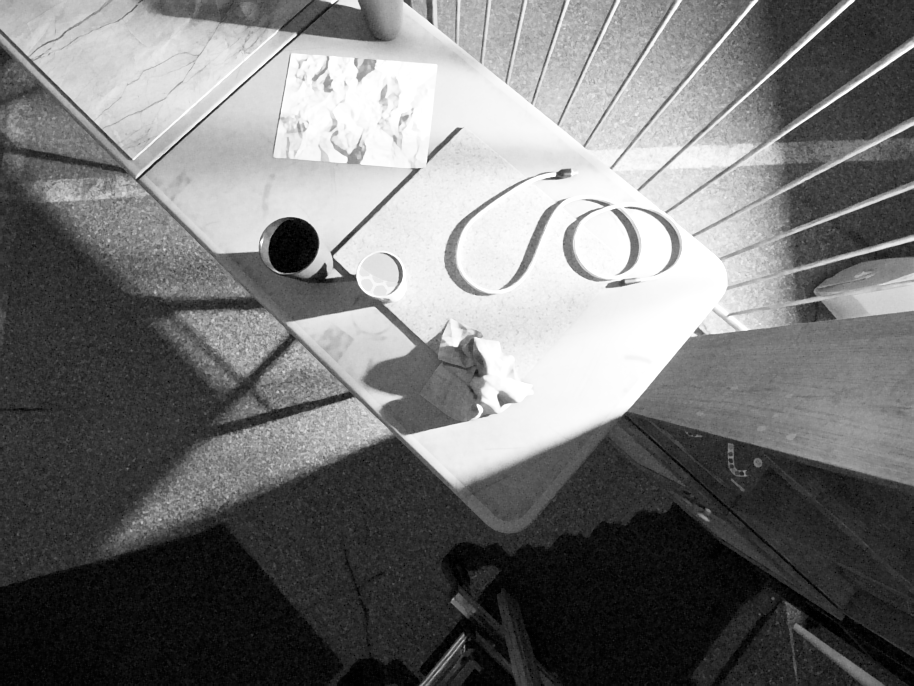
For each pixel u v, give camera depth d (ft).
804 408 1.324
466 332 1.527
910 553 1.362
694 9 4.554
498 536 3.702
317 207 1.622
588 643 3.565
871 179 4.238
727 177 4.239
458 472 1.467
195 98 1.689
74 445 3.823
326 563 3.667
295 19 1.755
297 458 3.807
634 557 3.673
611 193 1.631
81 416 3.865
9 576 3.644
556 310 1.544
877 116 4.352
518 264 1.572
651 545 3.689
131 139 1.661
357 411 3.873
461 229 1.593
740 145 4.296
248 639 3.569
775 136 2.026
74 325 4.000
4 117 4.353
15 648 3.552
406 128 1.672
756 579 3.552
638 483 3.772
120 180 4.236
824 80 4.418
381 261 1.356
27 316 4.014
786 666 3.532
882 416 1.082
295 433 3.842
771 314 4.016
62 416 3.865
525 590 3.632
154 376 3.923
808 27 4.522
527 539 3.698
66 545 3.687
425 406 1.503
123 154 1.658
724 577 3.646
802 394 1.376
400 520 3.723
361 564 3.666
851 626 2.567
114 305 4.031
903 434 1.002
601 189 1.633
